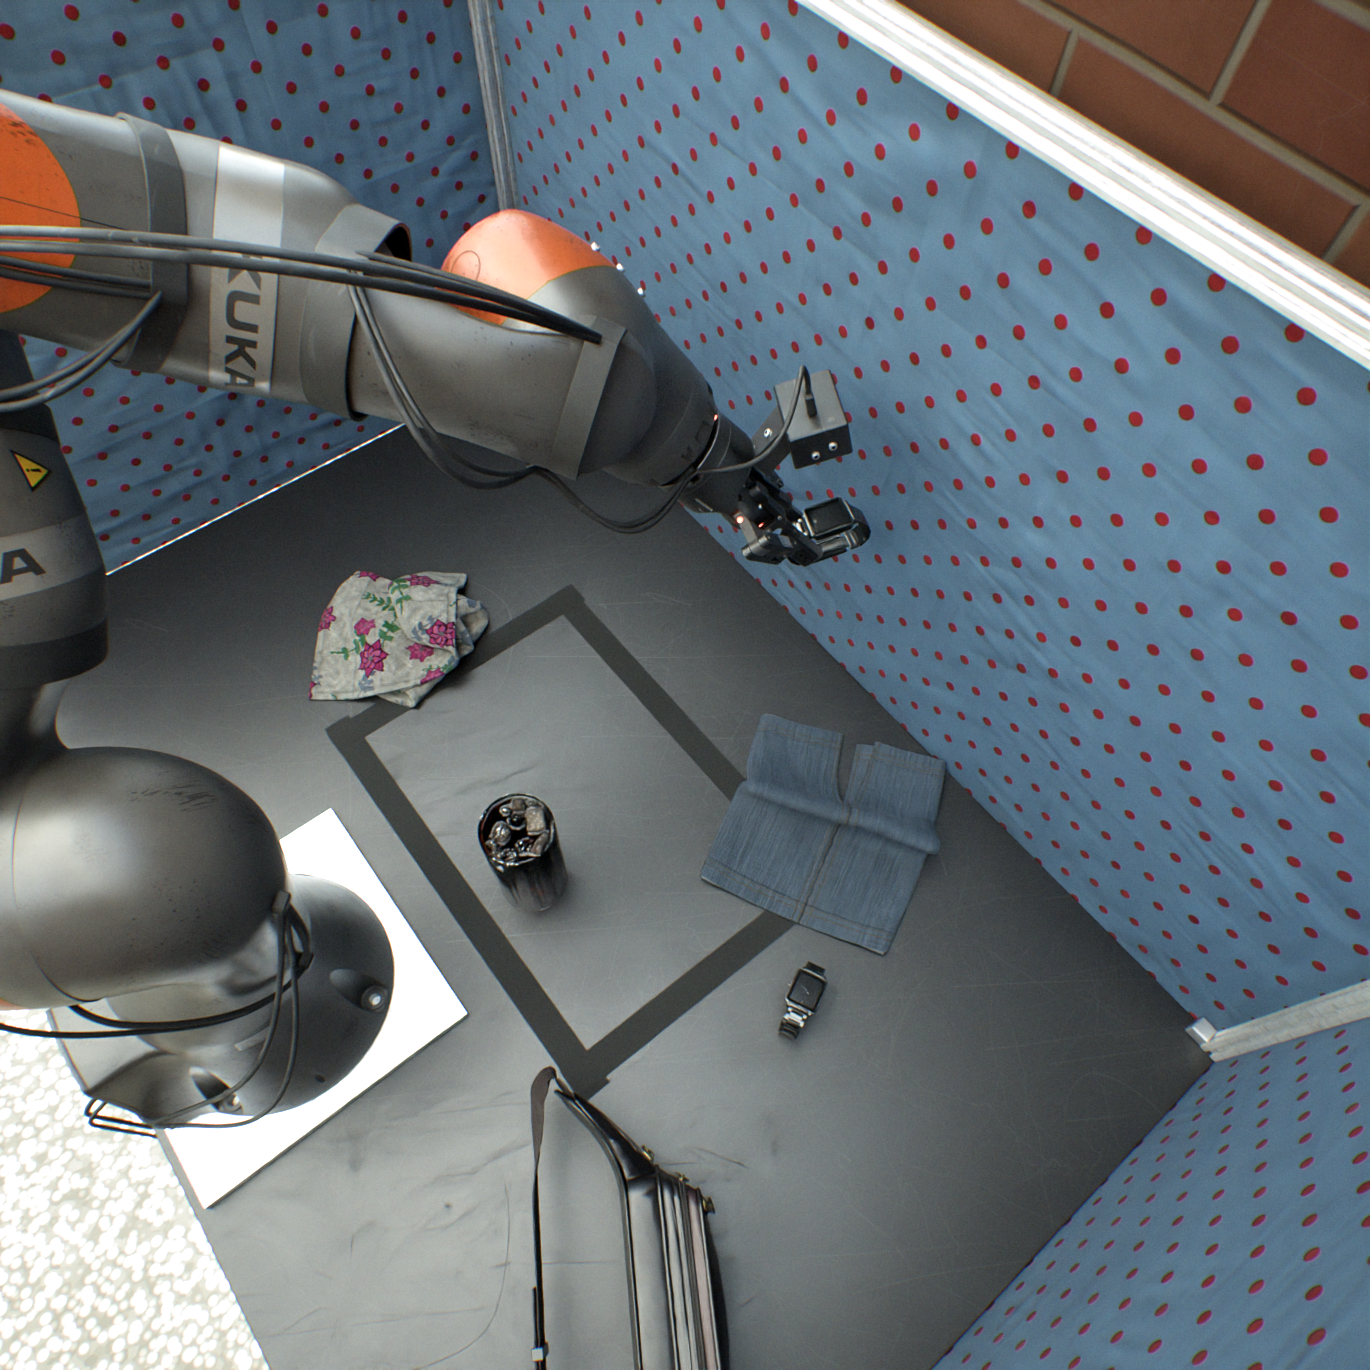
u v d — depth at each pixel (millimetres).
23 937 571
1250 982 884
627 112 921
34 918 569
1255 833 776
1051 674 873
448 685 1156
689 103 843
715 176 869
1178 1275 631
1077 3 652
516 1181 898
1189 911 899
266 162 534
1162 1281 641
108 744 1105
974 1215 895
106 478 1126
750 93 777
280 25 912
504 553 1254
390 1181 895
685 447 690
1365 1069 681
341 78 980
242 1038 798
